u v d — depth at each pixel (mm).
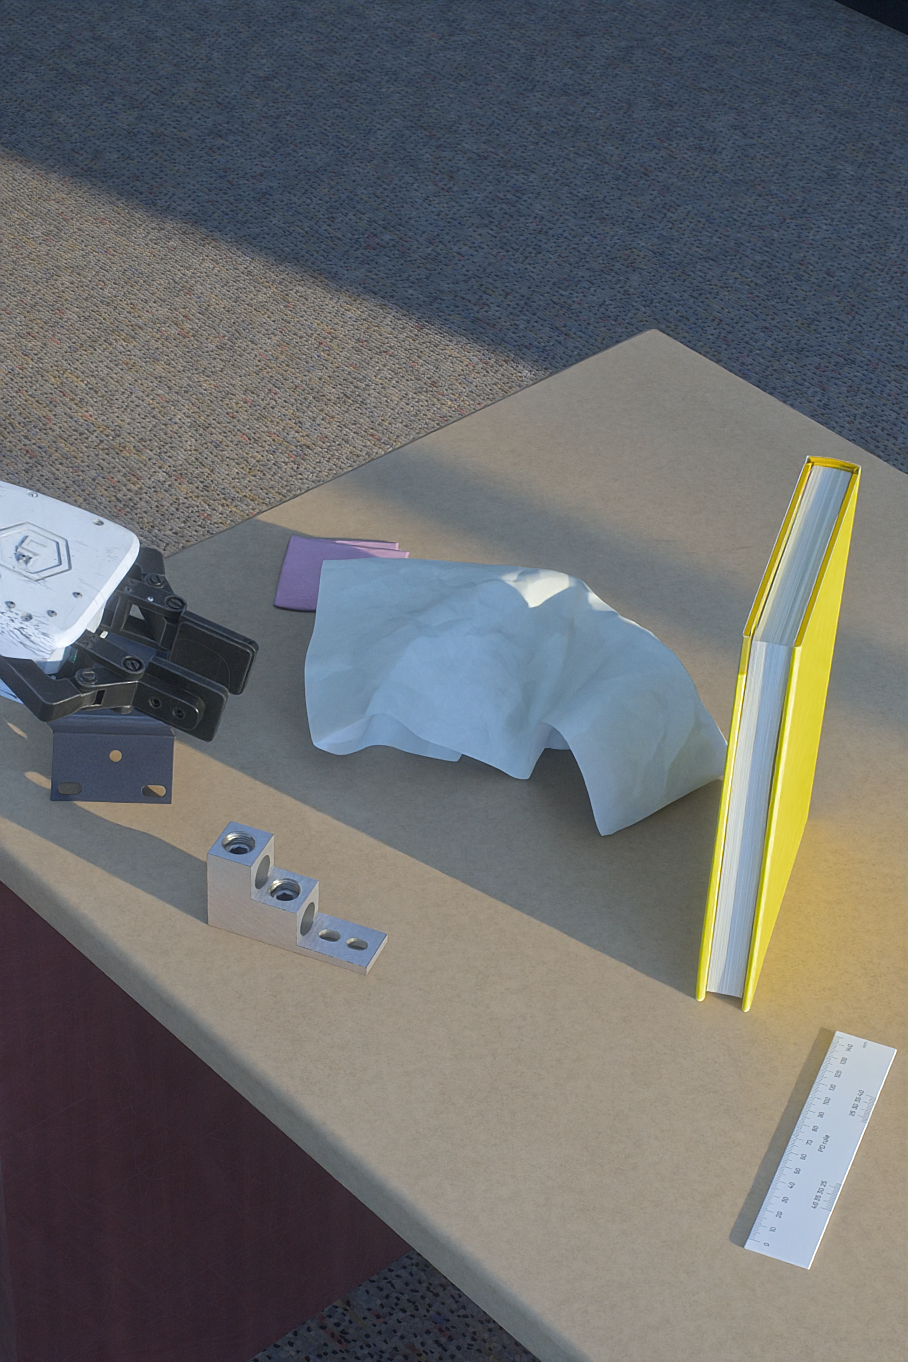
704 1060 1463
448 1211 1380
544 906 1547
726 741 1661
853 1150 1417
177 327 3391
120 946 1513
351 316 3424
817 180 3725
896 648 1734
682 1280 1352
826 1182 1400
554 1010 1487
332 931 1519
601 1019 1483
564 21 4053
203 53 3936
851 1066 1461
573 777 1631
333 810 1601
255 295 3453
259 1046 1459
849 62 3988
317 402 3279
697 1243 1370
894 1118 1437
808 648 1386
